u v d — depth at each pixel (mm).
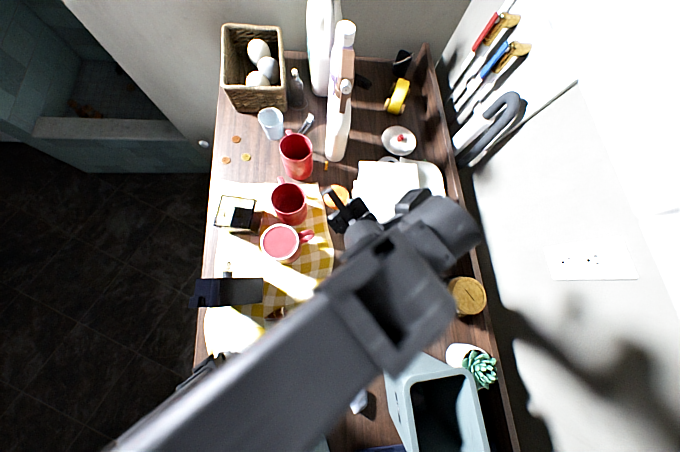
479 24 581
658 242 97
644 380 310
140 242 1415
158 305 1336
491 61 475
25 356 1194
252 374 86
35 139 1146
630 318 322
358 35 673
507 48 444
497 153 540
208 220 529
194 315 1346
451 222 168
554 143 413
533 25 440
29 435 1115
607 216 343
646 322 306
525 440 494
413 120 687
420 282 112
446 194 610
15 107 1050
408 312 107
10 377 1164
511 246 511
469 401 350
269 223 544
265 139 605
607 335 348
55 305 1271
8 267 1291
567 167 394
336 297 100
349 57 366
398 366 95
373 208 437
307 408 87
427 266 124
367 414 465
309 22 536
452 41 691
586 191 368
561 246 403
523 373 493
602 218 349
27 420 1129
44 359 1201
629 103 105
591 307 367
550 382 436
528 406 484
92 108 1225
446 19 646
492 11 539
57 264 1326
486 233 584
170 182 1540
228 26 583
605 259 342
